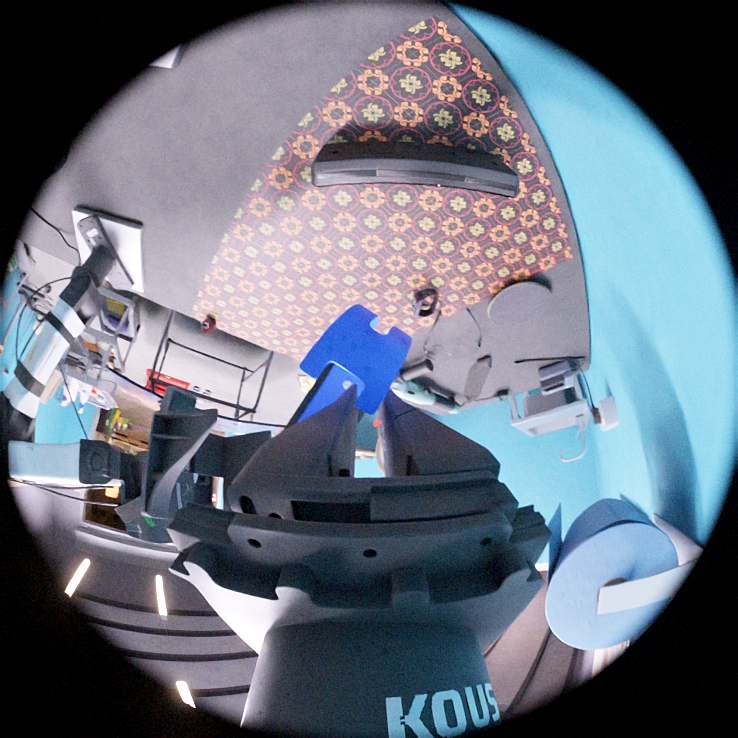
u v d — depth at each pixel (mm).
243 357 2517
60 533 1586
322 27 83
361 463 3535
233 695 1052
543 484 1801
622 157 83
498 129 189
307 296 487
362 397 99
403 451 65
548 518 1640
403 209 318
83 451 168
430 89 157
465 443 63
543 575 5015
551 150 203
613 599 100
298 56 116
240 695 1102
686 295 89
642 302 185
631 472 379
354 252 392
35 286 923
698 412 97
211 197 272
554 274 401
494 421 2381
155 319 1822
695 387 101
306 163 249
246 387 3267
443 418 2840
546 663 1411
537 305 456
